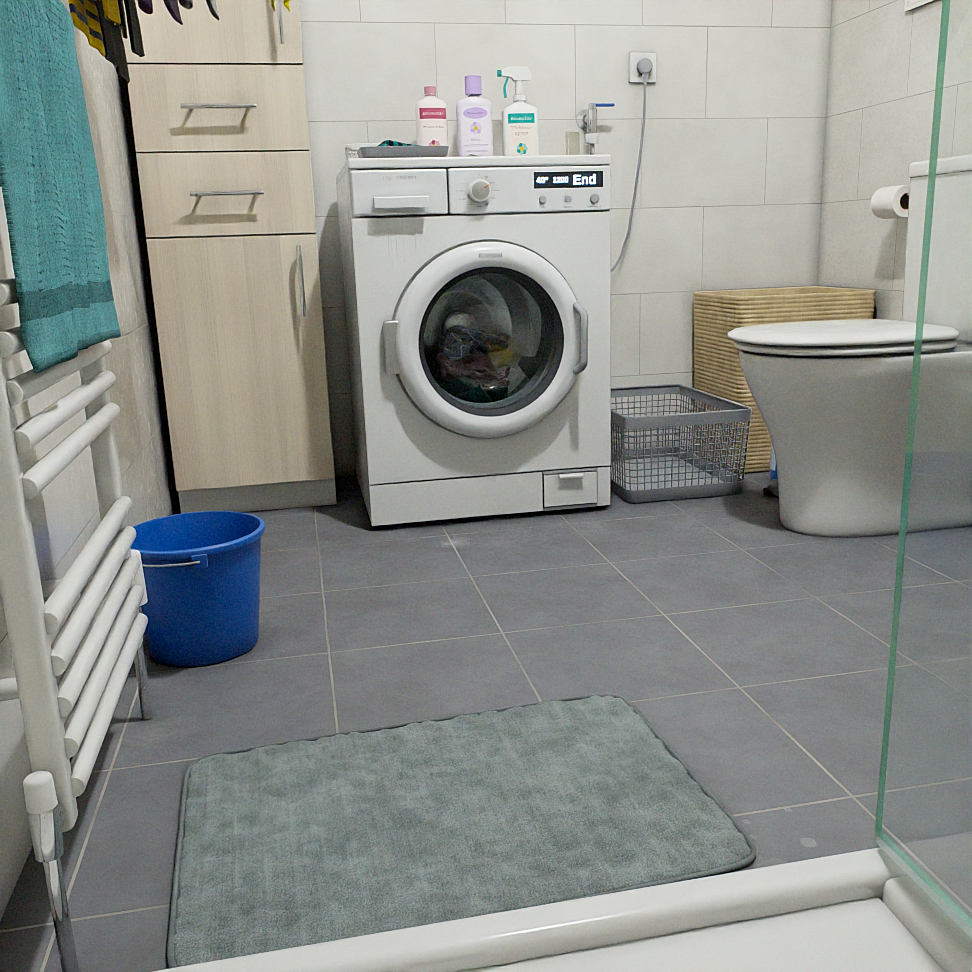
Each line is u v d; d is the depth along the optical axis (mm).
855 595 1766
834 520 2090
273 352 2344
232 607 1548
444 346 2467
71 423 1446
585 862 1015
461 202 2110
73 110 1065
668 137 2778
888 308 2635
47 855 851
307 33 2515
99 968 901
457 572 1962
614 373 2920
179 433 2345
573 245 2189
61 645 887
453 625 1689
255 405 2367
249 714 1388
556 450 2302
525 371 2584
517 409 2218
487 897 968
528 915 866
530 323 2635
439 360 2448
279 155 2238
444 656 1562
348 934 924
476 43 2607
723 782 1174
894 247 2587
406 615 1742
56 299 901
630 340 2905
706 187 2838
